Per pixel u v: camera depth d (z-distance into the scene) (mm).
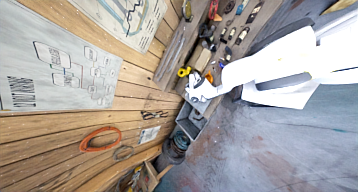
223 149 1560
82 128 557
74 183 778
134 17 455
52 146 529
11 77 366
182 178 2039
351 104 1003
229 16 847
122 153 1071
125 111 796
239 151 1384
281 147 1131
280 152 1135
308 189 1082
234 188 1392
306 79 258
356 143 996
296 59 253
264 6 714
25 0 323
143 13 477
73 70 404
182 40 671
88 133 601
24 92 389
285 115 1118
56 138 515
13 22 328
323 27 384
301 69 254
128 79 661
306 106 1067
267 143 1186
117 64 524
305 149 1070
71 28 360
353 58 276
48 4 333
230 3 832
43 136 485
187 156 2001
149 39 611
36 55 358
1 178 513
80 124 537
